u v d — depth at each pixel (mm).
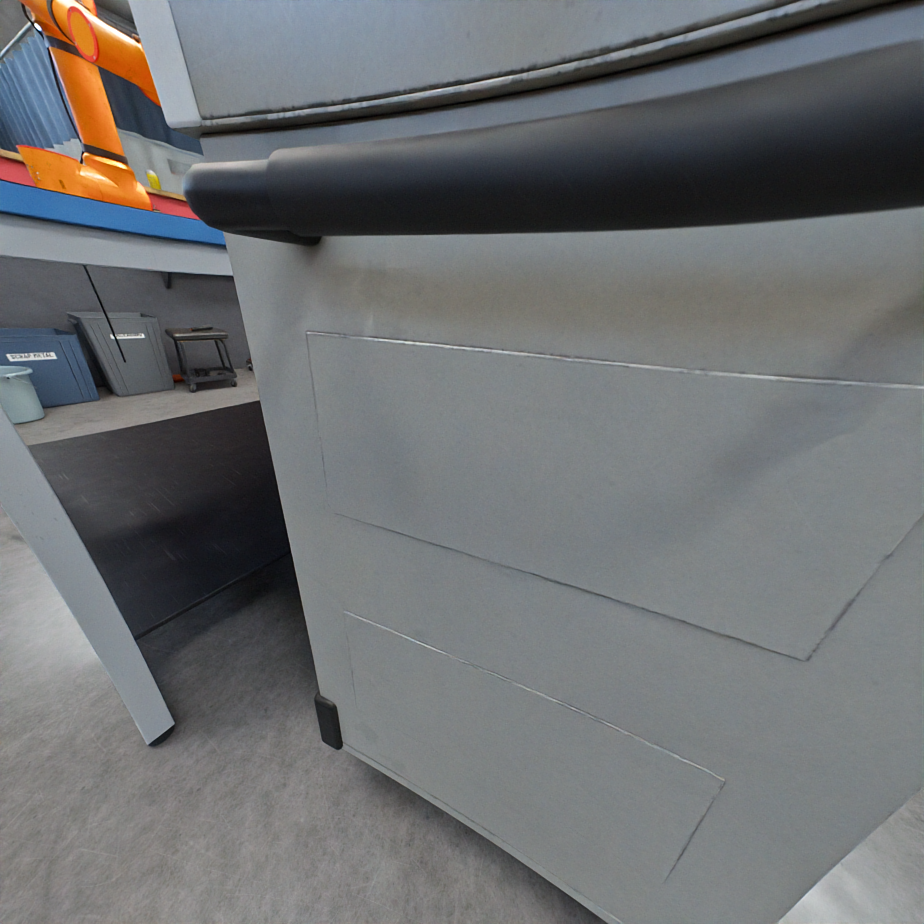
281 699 770
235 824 607
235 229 181
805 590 213
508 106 179
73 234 432
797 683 239
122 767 675
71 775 670
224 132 246
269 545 861
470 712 396
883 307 159
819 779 261
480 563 306
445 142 122
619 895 415
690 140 98
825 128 90
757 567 217
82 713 753
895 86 85
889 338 162
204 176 164
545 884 561
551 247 195
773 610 224
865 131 88
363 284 246
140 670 630
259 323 296
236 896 547
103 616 563
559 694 331
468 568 313
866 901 583
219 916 534
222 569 786
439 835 597
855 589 203
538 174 112
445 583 332
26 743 714
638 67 160
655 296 185
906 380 166
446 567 324
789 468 192
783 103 91
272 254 265
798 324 170
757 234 164
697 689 270
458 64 176
